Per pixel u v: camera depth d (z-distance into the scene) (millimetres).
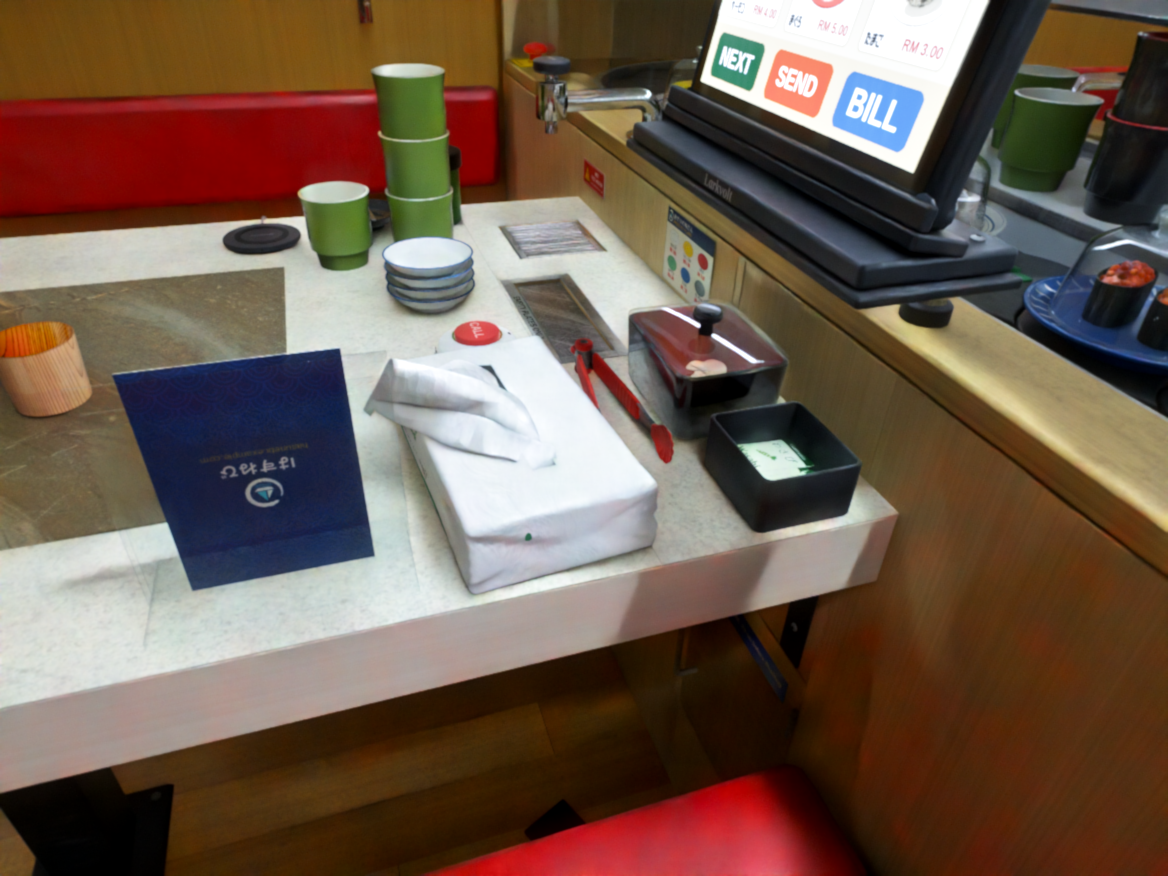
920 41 338
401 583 474
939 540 509
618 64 1394
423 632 460
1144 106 616
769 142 425
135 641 431
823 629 663
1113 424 432
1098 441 417
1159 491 382
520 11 1360
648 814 650
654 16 1434
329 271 866
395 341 733
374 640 451
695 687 973
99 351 696
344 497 451
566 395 563
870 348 546
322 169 1375
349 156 1378
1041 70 864
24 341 620
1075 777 434
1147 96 613
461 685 1254
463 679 494
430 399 498
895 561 556
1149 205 650
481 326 690
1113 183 650
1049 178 731
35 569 475
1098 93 1814
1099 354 524
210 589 465
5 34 1181
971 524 479
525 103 1307
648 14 1429
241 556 452
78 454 568
